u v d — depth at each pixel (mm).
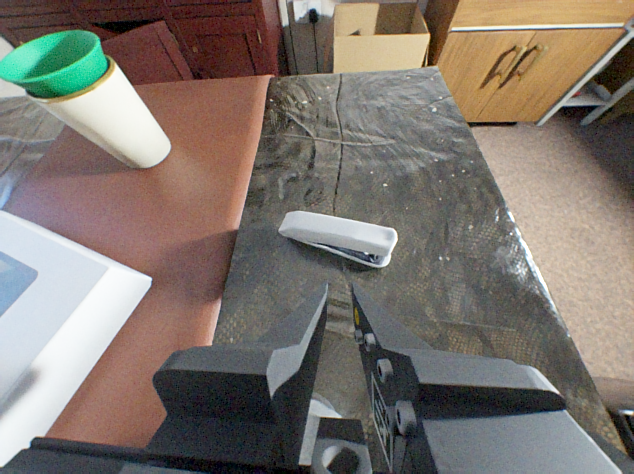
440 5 928
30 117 344
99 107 207
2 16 845
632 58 1132
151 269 222
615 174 1137
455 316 192
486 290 200
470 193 246
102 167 288
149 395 175
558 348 175
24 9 825
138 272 208
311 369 85
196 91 332
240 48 943
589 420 155
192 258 226
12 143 319
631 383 640
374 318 82
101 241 239
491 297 197
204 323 197
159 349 189
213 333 193
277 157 285
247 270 219
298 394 69
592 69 1024
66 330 153
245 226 241
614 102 1165
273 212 248
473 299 198
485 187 247
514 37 870
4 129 335
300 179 267
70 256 174
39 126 334
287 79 356
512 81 1024
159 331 196
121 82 217
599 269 924
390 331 74
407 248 222
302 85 349
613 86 1211
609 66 1228
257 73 1028
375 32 1075
